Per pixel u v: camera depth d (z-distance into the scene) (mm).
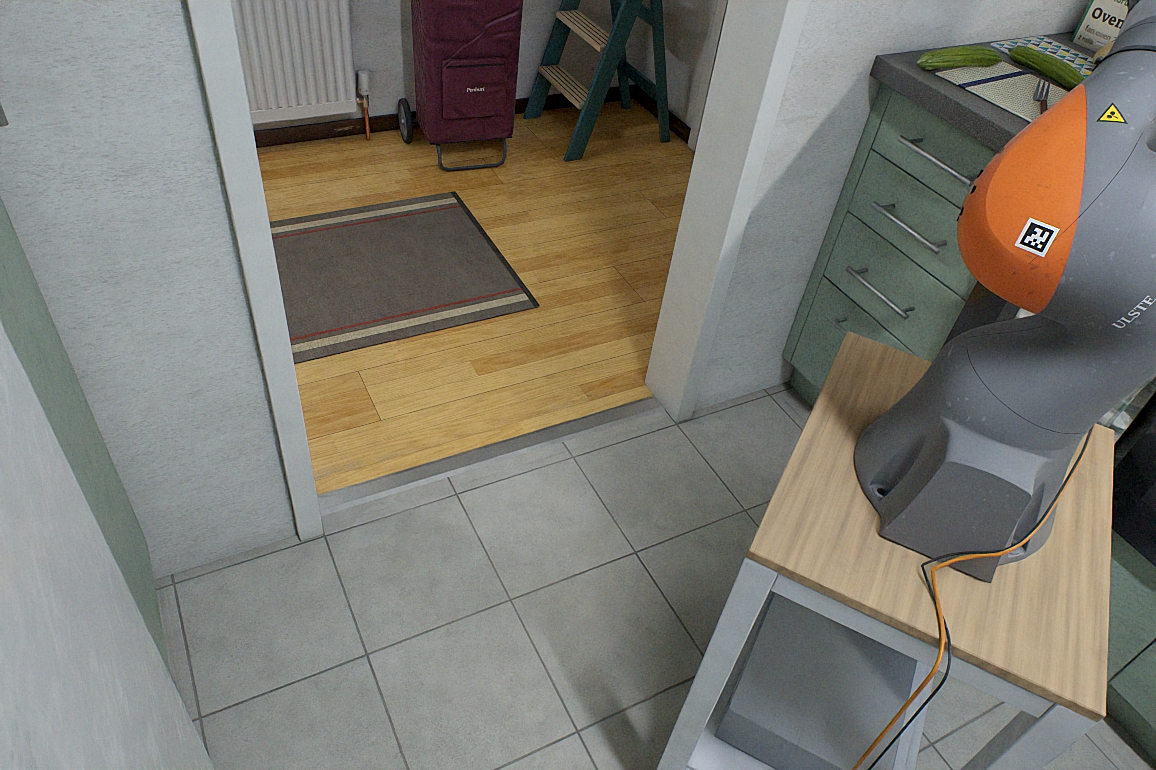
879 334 1836
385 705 1501
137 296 1233
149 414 1380
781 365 2200
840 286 1907
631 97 3511
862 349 1216
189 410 1412
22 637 447
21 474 543
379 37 2872
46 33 966
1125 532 1411
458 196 2798
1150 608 1432
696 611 1709
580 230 2728
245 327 1355
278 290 1314
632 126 3330
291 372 1434
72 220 1118
